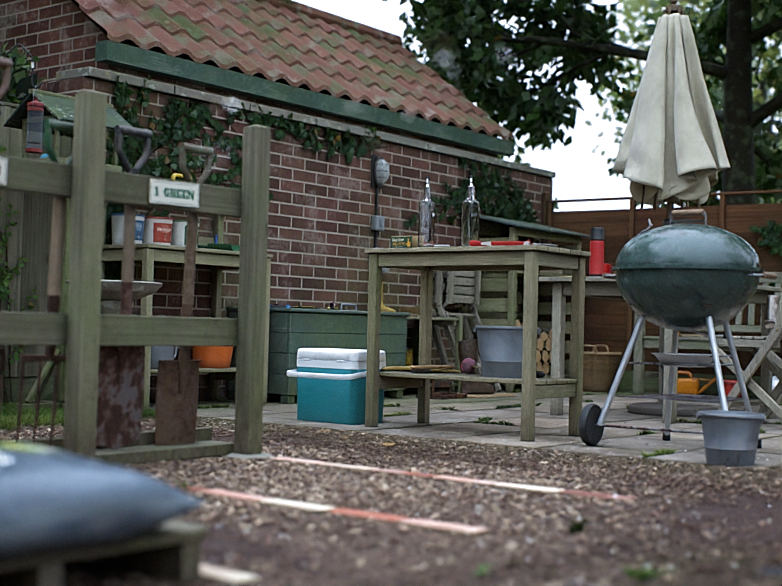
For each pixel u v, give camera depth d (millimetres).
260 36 8667
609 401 4878
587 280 6444
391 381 5625
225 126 7257
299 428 5373
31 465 1915
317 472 3815
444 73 11796
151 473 3628
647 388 9524
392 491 3366
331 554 2479
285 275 7675
